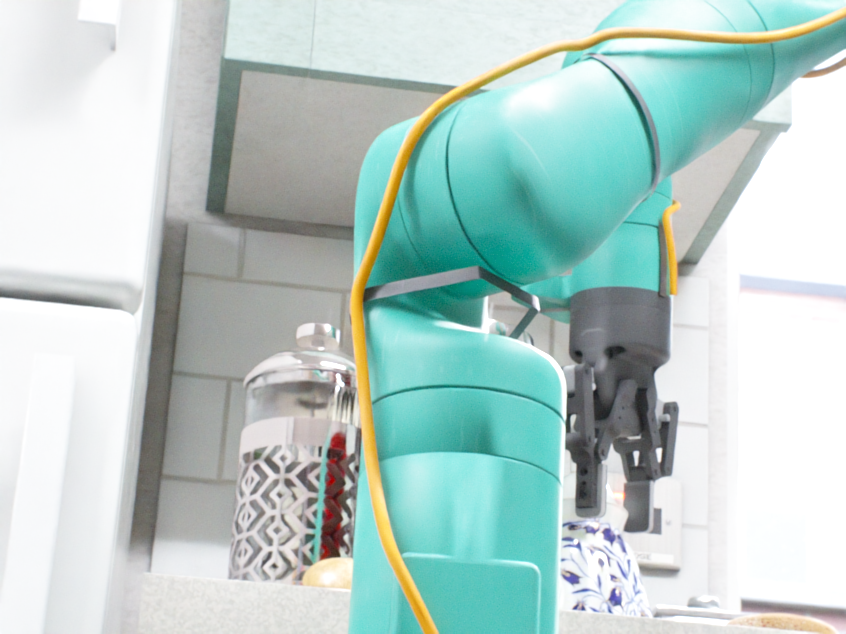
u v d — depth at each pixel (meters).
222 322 2.023
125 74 1.407
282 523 1.491
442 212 0.991
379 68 1.788
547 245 0.984
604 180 1.016
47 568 1.246
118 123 1.393
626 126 1.043
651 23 1.115
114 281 1.354
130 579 1.927
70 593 1.276
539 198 0.975
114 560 1.385
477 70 1.801
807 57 1.228
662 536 1.998
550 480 0.957
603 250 1.582
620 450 1.604
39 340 1.331
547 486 0.954
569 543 1.533
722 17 1.148
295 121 1.891
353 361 1.553
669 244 1.590
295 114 1.879
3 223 1.356
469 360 0.954
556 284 1.613
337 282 2.055
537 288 1.605
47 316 1.337
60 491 1.280
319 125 1.895
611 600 1.506
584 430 1.524
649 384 1.605
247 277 2.043
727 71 1.134
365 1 1.810
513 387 0.955
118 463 1.314
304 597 1.304
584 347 1.571
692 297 2.105
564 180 0.988
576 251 1.001
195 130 2.100
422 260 1.010
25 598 1.237
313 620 1.299
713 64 1.124
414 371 0.958
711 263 2.130
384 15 1.807
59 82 1.398
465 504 0.929
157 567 1.927
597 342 1.565
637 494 1.593
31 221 1.359
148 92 1.405
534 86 1.006
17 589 1.238
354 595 0.945
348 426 1.527
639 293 1.571
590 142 1.012
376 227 0.993
